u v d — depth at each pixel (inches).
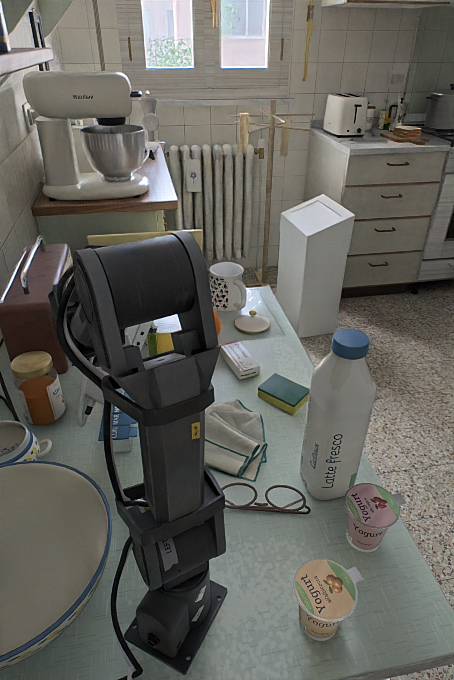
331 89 104.18
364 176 92.19
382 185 93.84
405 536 24.49
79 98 53.59
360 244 100.30
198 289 13.04
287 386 33.47
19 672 19.18
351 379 22.08
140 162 59.33
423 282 117.80
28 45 63.57
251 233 119.35
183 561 17.74
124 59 94.07
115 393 13.60
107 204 57.26
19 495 23.77
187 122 102.50
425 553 55.91
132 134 56.06
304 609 18.74
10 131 50.18
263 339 40.37
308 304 91.42
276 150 109.22
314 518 25.38
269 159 98.34
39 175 62.53
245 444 28.82
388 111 103.43
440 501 62.18
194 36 94.18
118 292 12.02
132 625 20.57
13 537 23.56
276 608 21.37
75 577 21.98
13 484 23.63
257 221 117.88
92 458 28.91
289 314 97.61
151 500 16.18
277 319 43.24
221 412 30.48
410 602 21.63
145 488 16.58
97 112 54.77
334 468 24.83
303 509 25.86
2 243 43.60
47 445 27.28
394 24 99.44
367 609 21.36
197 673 19.18
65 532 23.54
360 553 23.67
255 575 22.68
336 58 100.97
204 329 13.42
